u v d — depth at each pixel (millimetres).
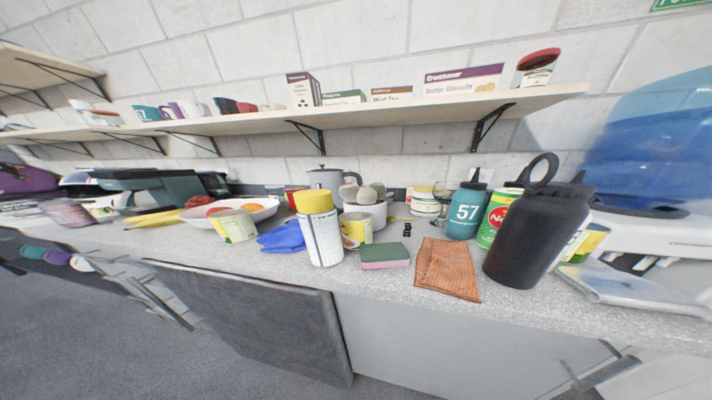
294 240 380
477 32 474
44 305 1059
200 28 619
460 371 421
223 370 718
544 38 453
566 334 270
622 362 222
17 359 767
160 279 457
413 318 345
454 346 365
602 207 442
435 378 478
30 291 1177
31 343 835
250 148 840
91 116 818
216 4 572
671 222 367
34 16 736
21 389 665
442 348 382
